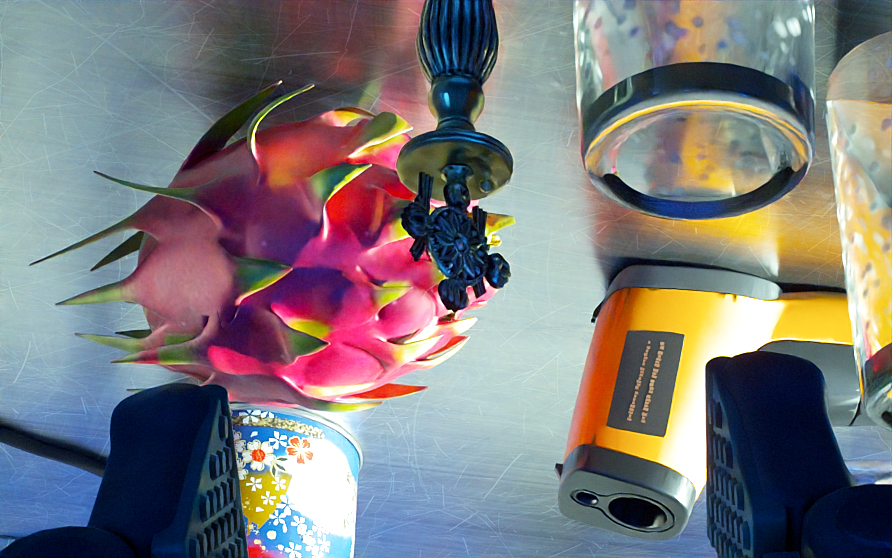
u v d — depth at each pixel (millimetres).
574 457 678
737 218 693
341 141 614
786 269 718
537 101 644
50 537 221
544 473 853
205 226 606
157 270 614
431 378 791
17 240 721
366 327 604
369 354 610
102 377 800
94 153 676
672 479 675
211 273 602
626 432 680
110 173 685
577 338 762
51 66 638
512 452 839
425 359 631
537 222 700
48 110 657
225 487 244
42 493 886
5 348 784
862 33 611
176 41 626
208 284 602
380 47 625
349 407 617
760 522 218
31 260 732
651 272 712
